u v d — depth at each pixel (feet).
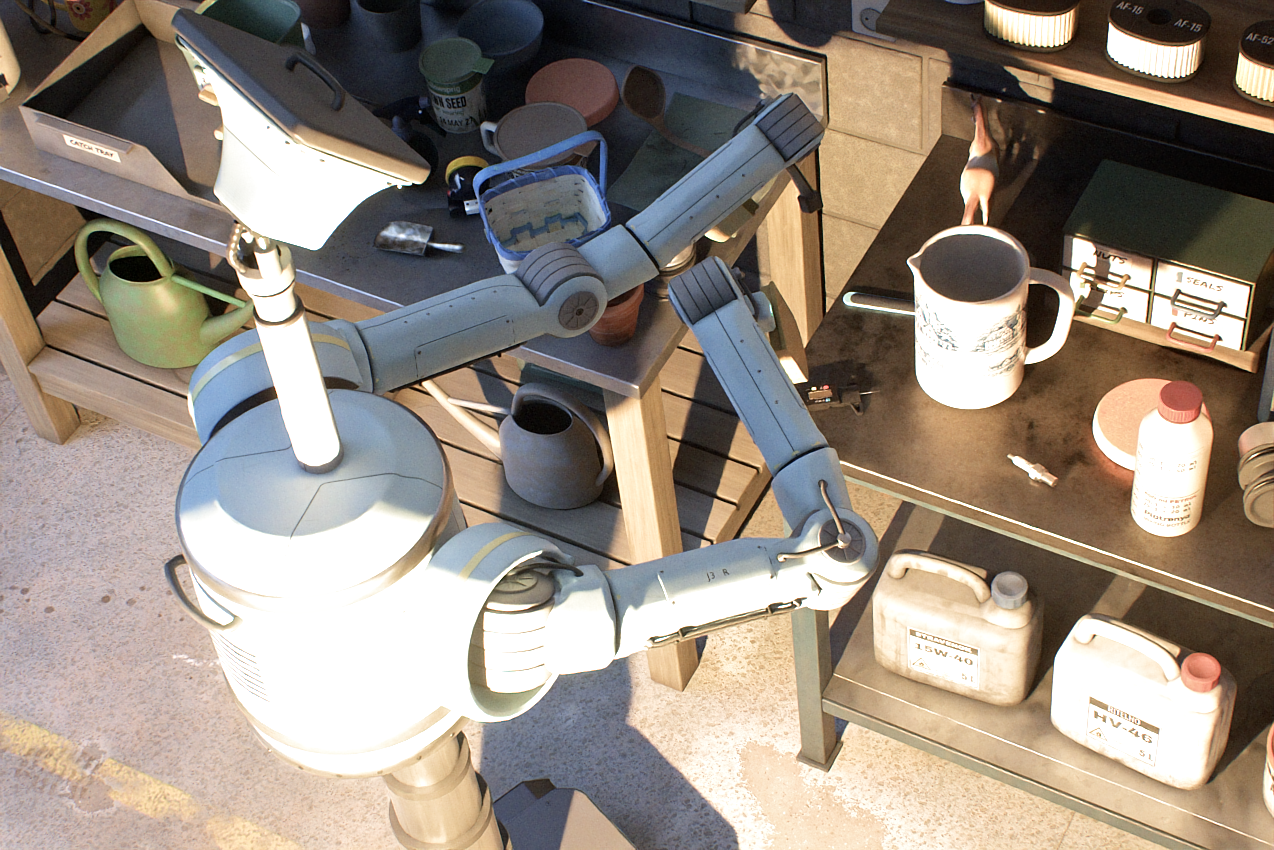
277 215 7.120
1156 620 11.979
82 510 14.231
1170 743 11.029
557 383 13.439
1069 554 9.921
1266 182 10.614
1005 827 12.088
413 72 12.337
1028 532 9.807
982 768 11.612
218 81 7.033
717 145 11.696
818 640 11.527
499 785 12.588
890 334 10.583
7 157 12.224
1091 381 10.266
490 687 8.034
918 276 9.814
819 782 12.383
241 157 7.138
